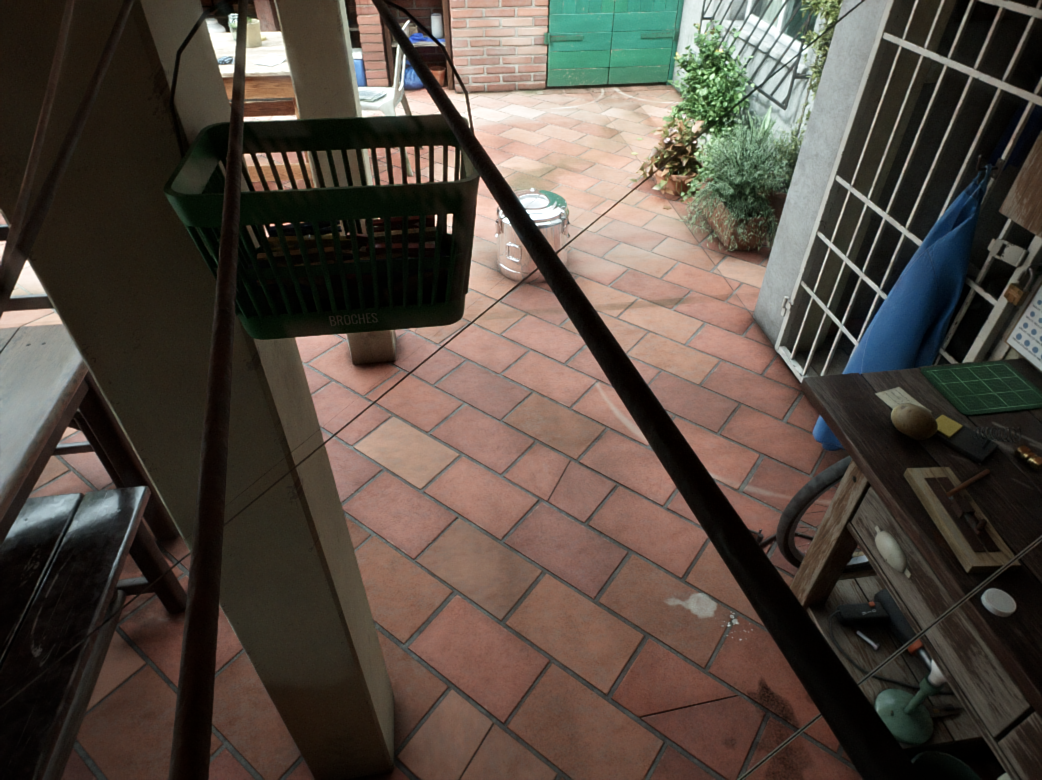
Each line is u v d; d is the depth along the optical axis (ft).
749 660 6.101
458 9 17.704
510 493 7.607
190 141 2.044
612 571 6.818
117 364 2.471
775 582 0.175
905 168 6.664
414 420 8.535
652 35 18.802
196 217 1.742
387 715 5.255
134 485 6.492
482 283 11.126
